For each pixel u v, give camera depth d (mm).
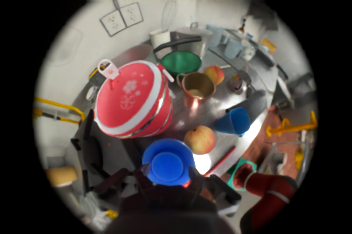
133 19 141
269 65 326
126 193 118
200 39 181
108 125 81
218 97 258
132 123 81
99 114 86
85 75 196
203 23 288
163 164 131
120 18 108
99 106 89
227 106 246
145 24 195
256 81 276
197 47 259
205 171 193
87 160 126
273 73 305
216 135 222
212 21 279
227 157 189
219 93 262
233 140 212
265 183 116
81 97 231
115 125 80
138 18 148
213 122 234
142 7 110
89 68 191
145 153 148
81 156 146
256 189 139
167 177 122
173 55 288
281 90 456
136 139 234
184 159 141
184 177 129
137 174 70
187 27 219
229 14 209
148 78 95
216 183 60
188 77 194
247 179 225
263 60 354
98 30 96
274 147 640
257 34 484
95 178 124
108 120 81
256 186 150
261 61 344
